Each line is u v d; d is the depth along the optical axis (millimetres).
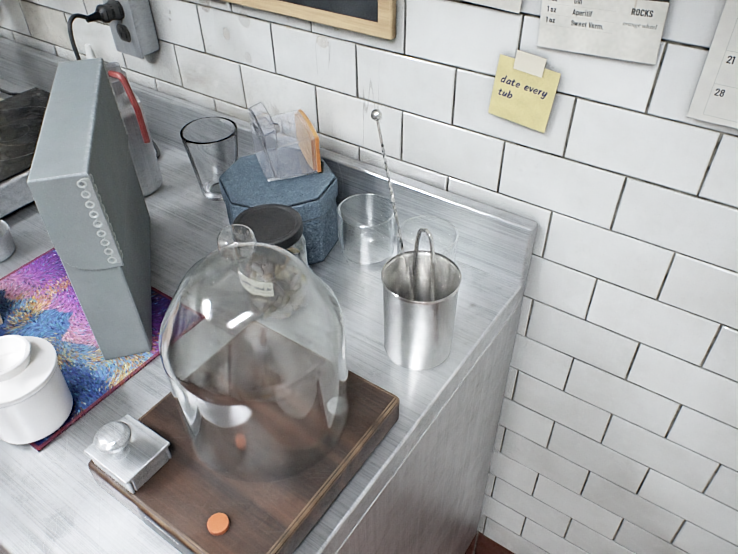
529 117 752
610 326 864
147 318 809
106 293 722
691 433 884
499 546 1368
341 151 979
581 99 712
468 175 862
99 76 803
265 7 885
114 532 619
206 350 802
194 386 700
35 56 1313
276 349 741
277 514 583
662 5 605
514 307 897
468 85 785
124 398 745
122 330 762
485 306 855
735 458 864
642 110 678
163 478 613
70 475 668
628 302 825
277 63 954
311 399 684
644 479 995
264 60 967
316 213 871
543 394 1017
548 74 709
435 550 1068
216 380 706
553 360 962
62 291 888
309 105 964
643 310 818
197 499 596
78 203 639
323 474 614
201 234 990
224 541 564
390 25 783
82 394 747
